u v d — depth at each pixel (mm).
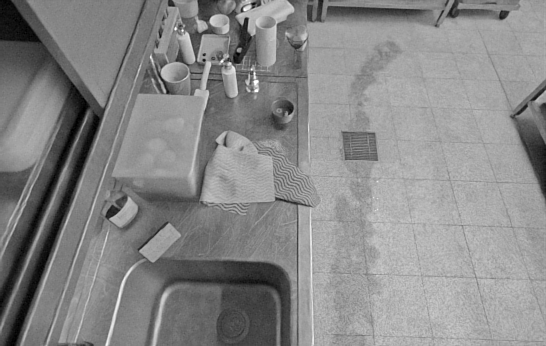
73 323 849
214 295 1175
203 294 1175
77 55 368
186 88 1190
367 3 2647
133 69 492
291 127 1185
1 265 333
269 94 1261
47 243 357
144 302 1042
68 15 350
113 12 443
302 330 854
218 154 1066
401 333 1636
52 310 330
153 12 560
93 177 395
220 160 1063
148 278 1034
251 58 1347
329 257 1815
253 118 1201
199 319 1135
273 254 955
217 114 1206
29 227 369
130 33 495
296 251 961
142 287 1019
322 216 1934
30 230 371
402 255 1831
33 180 375
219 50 1366
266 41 1219
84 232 382
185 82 1157
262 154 1122
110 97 434
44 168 390
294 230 992
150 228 984
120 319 890
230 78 1157
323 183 2043
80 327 848
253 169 1078
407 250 1846
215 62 1313
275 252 958
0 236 338
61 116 422
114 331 859
